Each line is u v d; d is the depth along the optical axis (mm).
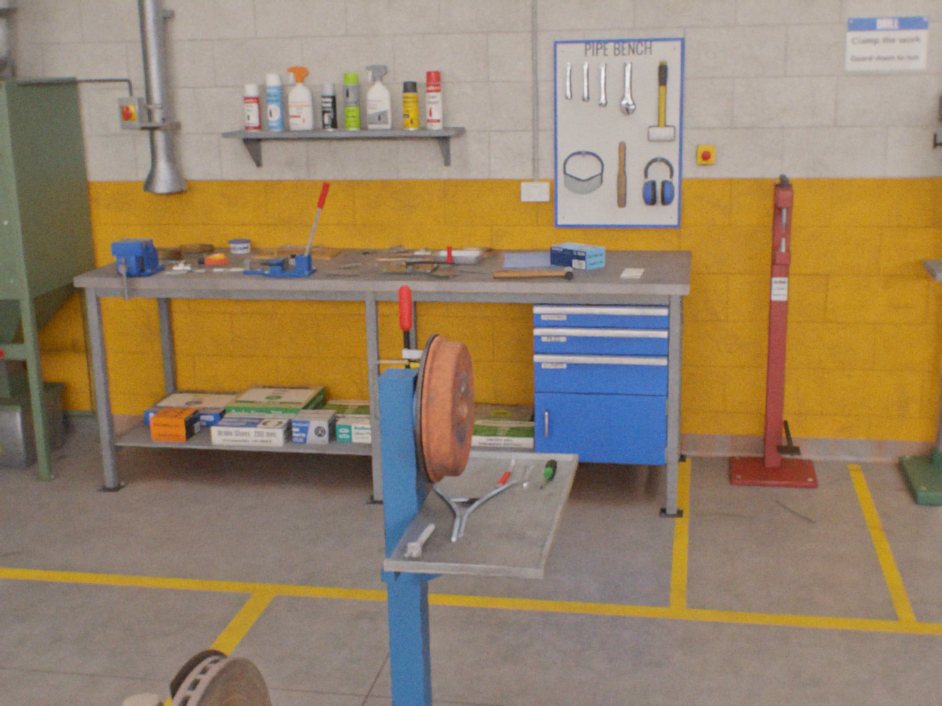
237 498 5017
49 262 5255
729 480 5085
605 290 4531
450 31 5144
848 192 5008
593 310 4557
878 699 3385
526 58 5113
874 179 4977
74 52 5468
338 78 5279
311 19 5238
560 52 5065
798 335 5187
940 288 5034
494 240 5327
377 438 4874
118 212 5617
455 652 3703
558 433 4731
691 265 5197
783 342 5006
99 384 5042
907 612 3888
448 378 2602
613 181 5154
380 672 3595
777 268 4938
